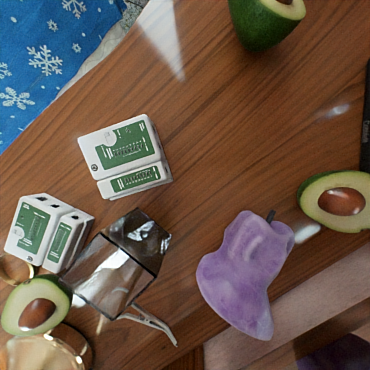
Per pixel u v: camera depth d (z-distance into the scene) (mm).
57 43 525
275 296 201
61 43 533
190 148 171
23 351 192
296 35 148
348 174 125
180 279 203
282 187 175
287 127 163
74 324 224
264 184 175
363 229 141
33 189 188
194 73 157
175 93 161
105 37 631
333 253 187
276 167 171
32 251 173
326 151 166
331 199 131
